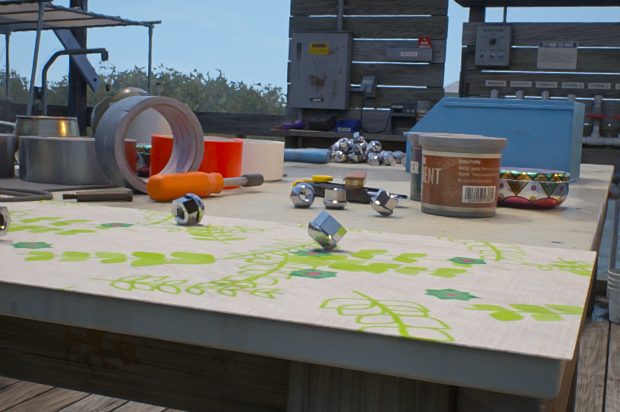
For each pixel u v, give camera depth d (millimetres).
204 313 371
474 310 384
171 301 376
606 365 3486
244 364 518
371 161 1553
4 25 8061
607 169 1791
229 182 881
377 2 4907
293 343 356
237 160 956
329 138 5086
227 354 521
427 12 4805
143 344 543
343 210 782
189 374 533
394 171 1405
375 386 393
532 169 900
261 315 357
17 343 581
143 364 545
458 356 330
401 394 388
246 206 781
